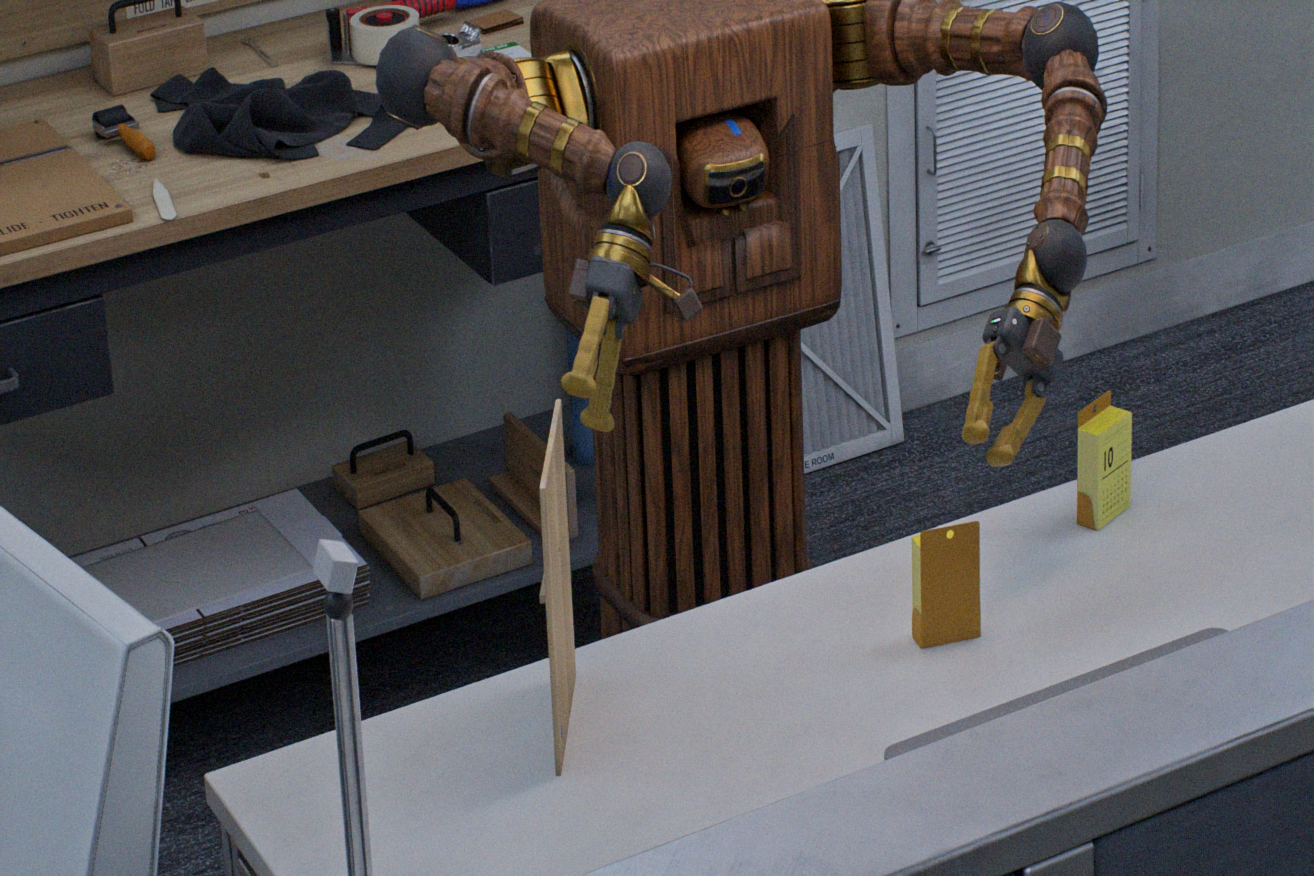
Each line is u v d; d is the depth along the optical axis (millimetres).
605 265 3350
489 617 5334
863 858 1767
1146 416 5850
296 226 4517
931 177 5799
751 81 3857
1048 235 3578
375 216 4574
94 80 4890
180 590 4886
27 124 4681
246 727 5068
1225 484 3771
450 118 3457
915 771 1841
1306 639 1946
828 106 3919
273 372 5264
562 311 4022
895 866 1758
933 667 3442
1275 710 1877
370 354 5344
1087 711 1888
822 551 5470
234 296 5191
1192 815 1855
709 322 3928
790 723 3358
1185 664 1929
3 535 3250
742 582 4081
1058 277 3577
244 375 5240
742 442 4047
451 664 5205
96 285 4392
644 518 4037
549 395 5541
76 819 3094
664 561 4029
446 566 4961
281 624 4887
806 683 3427
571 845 3180
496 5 5093
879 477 5697
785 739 3331
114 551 5010
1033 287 3563
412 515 5115
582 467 5317
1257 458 3824
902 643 3490
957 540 3445
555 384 5541
